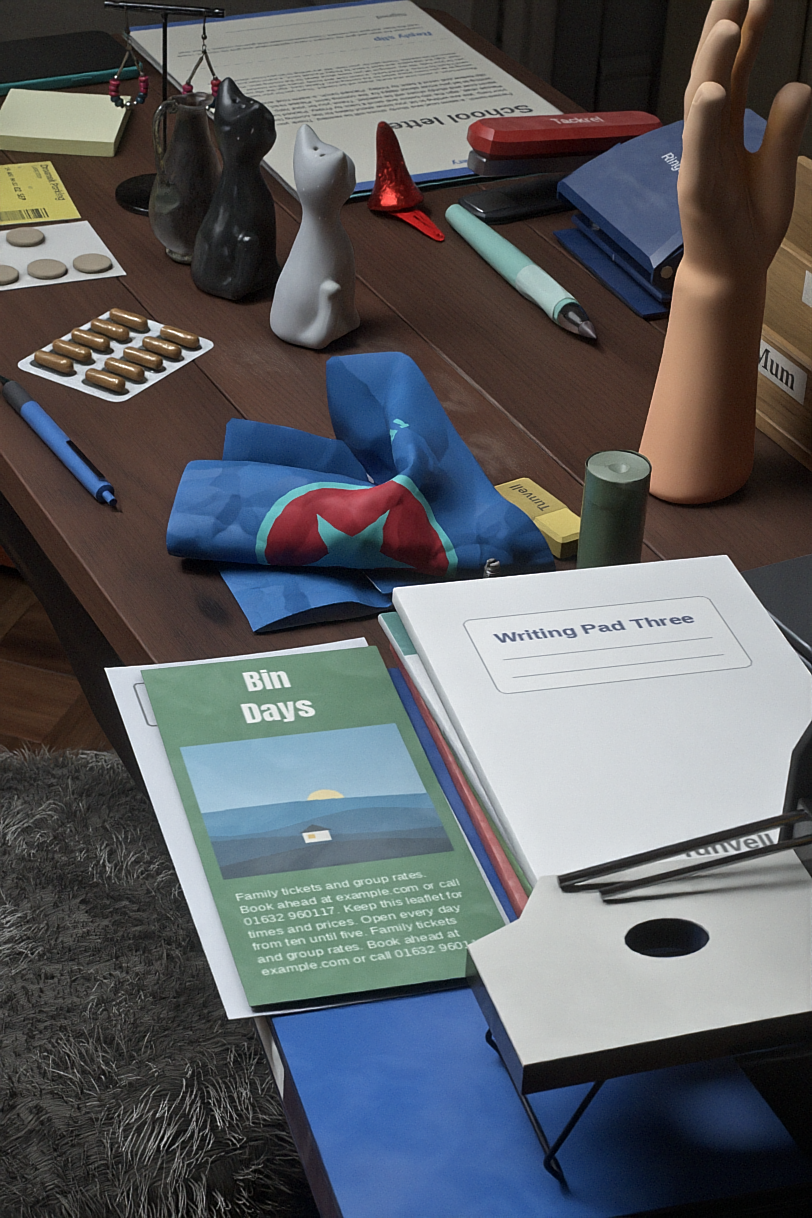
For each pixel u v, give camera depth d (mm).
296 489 1155
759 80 3605
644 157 1465
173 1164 1462
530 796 957
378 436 1219
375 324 1400
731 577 1096
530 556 1162
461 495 1175
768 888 865
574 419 1318
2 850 1638
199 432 1287
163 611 1146
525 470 1271
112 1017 1517
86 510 1217
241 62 1703
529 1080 790
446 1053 876
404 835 972
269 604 1143
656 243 1406
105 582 1164
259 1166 1478
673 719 1004
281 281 1362
